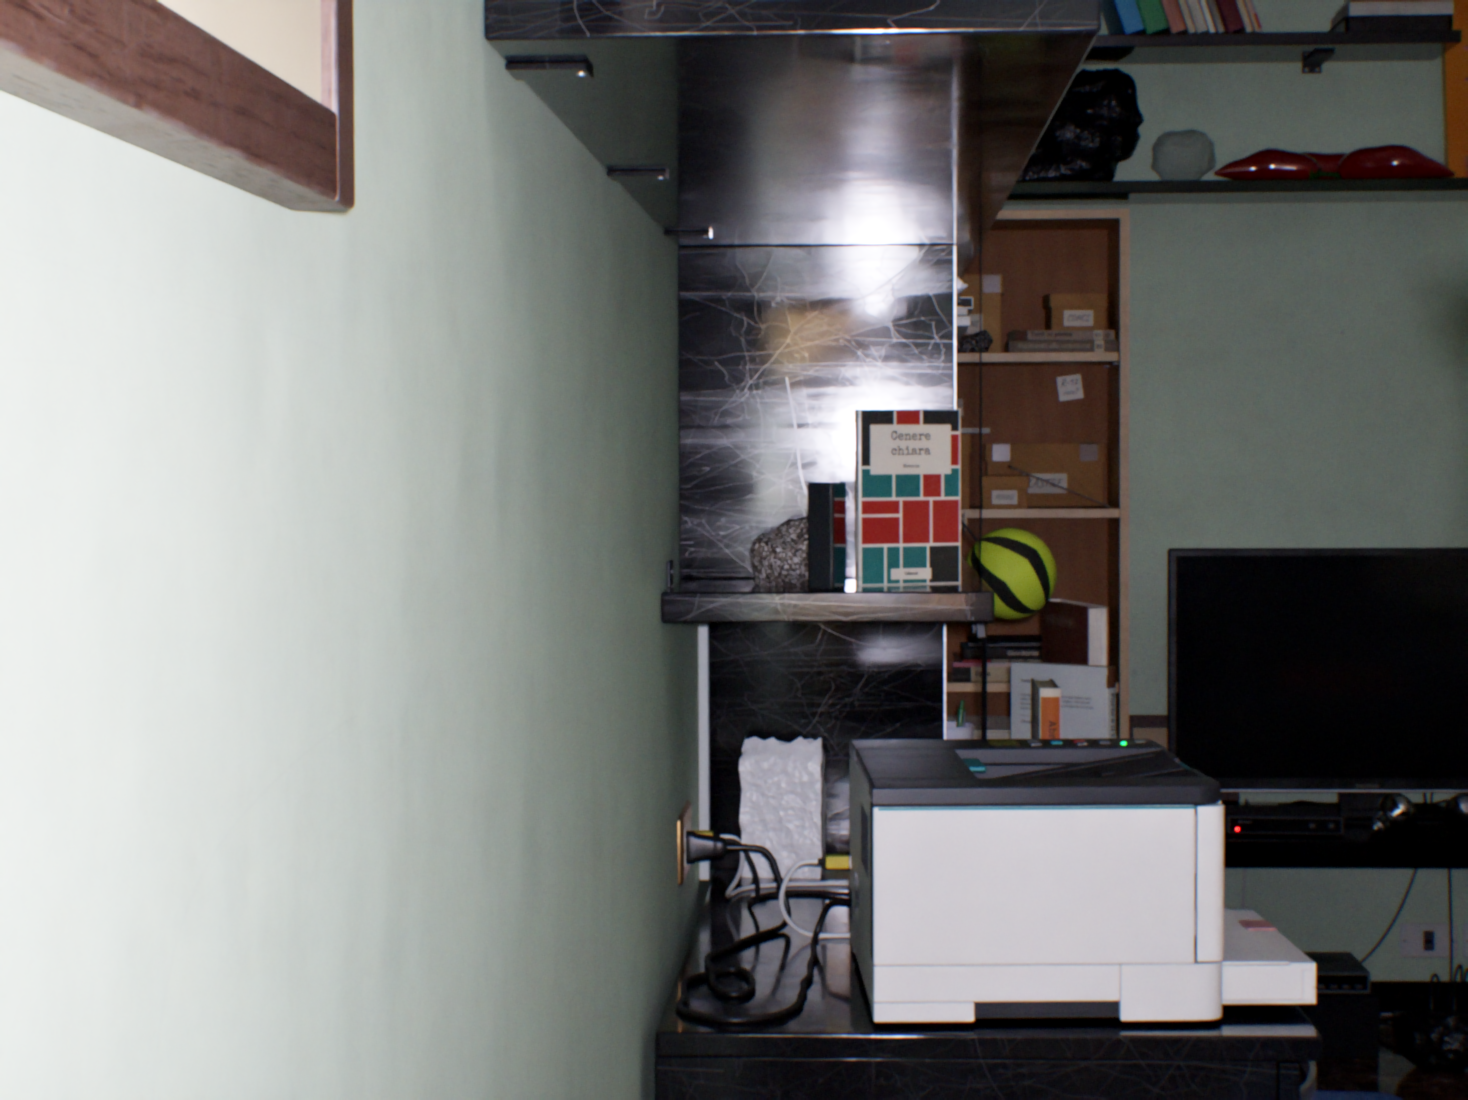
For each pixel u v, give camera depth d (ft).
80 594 2.213
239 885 2.769
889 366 9.148
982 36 4.513
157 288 2.455
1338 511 18.120
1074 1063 7.530
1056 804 7.614
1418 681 17.232
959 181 6.973
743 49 4.648
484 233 4.554
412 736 3.821
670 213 7.882
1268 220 18.076
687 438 9.193
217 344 2.681
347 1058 3.339
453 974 4.192
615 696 6.890
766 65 4.844
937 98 5.313
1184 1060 7.520
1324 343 18.085
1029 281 18.109
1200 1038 7.510
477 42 4.479
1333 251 18.060
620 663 7.031
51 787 2.133
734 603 8.356
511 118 4.904
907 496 8.739
